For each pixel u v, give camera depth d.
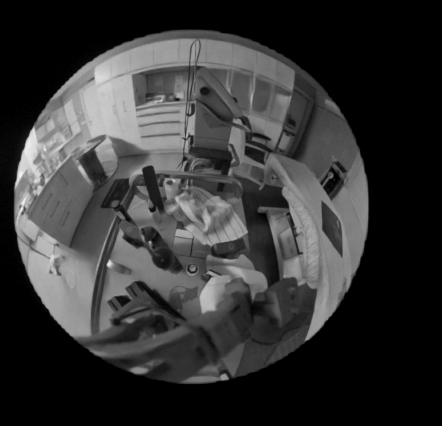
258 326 0.540
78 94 0.832
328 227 0.382
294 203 0.554
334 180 0.852
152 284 0.270
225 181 0.407
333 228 0.365
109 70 0.532
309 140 1.547
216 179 0.405
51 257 0.631
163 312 0.080
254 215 1.285
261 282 0.238
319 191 0.599
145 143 1.866
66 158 0.764
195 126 0.493
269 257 0.969
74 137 1.607
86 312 0.487
